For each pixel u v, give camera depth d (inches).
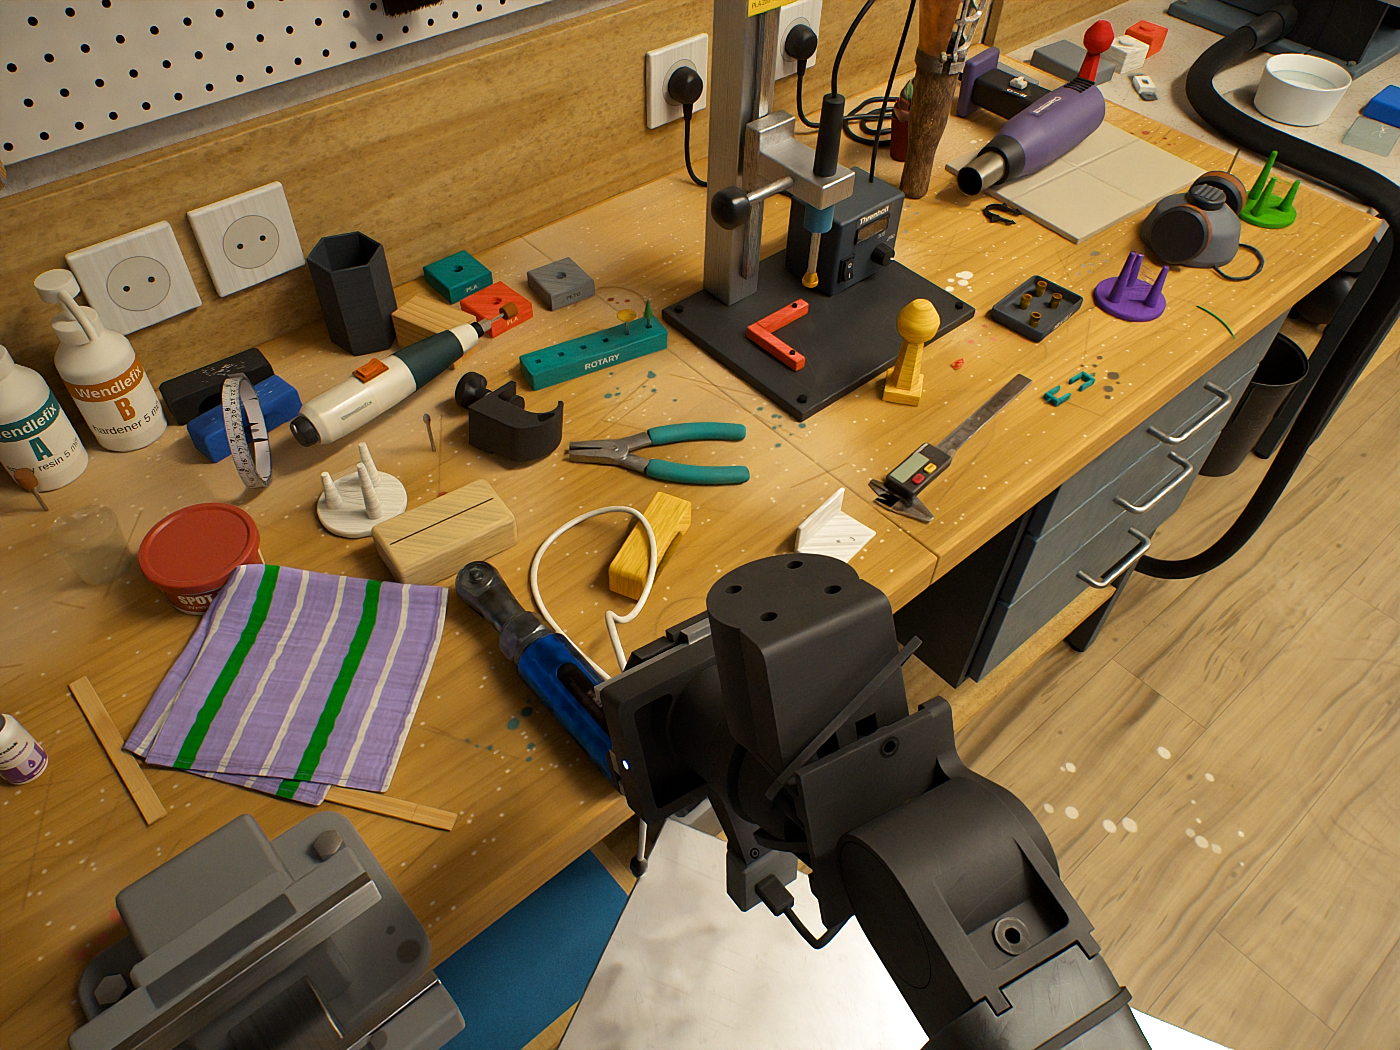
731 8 32.33
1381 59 60.59
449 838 26.06
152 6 29.79
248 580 29.79
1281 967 59.32
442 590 30.40
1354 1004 58.07
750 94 34.17
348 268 35.78
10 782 26.51
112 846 25.68
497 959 50.11
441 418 36.36
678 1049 26.56
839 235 38.77
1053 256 44.11
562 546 32.58
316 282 36.75
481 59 37.87
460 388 35.55
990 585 46.47
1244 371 50.93
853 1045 26.74
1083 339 40.34
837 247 39.16
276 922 19.70
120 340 32.96
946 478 35.05
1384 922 61.23
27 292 32.12
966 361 39.25
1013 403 37.71
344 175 36.95
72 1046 18.19
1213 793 66.55
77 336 31.66
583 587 31.51
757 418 36.89
